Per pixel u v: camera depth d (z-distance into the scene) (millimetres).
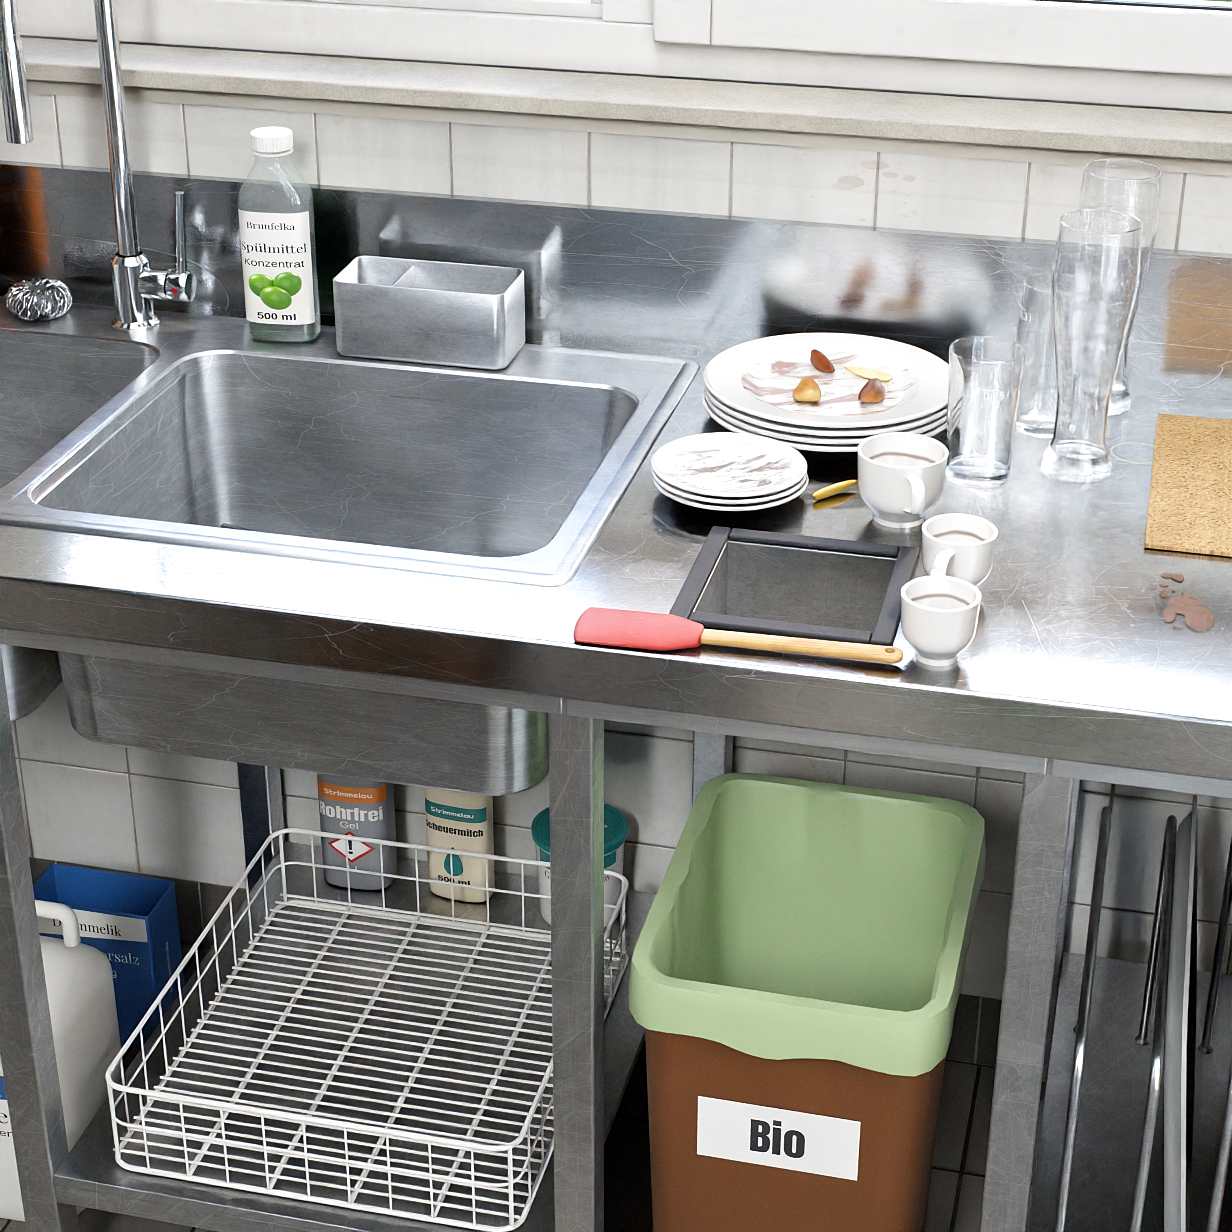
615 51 2454
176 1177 2330
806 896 2394
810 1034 2025
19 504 2114
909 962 2397
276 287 2461
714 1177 2148
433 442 2456
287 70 2477
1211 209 2290
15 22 2185
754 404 2233
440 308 2398
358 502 2507
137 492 2369
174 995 2854
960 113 2324
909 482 2039
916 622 1820
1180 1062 2029
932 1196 2607
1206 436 2257
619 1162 2658
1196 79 2321
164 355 2458
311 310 2478
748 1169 2133
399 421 2456
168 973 2828
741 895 2409
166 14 2560
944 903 2351
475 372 2415
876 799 2329
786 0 2365
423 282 2486
